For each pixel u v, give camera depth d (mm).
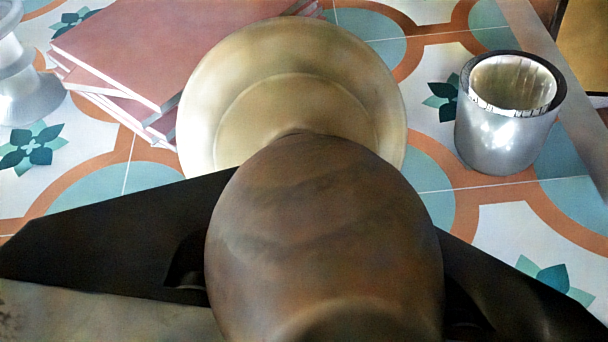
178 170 454
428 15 566
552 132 442
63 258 63
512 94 417
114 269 63
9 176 469
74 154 479
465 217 396
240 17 498
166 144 470
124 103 461
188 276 64
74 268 61
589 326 74
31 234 67
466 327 67
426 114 469
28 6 661
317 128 127
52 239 67
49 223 71
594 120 450
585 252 367
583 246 370
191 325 54
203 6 517
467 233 387
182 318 54
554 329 71
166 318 54
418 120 466
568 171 414
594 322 76
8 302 51
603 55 873
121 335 51
